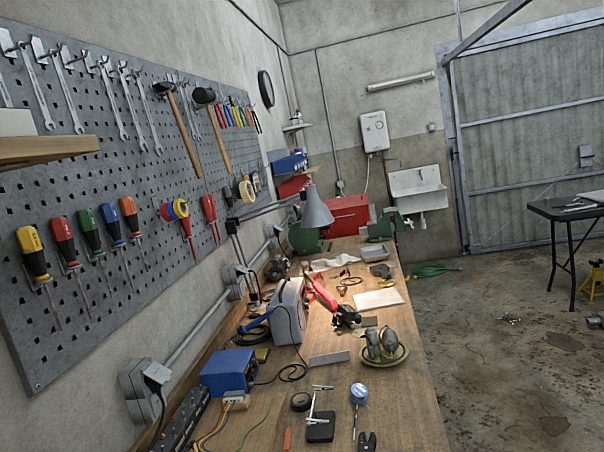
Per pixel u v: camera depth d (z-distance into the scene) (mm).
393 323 1343
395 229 2307
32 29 797
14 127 371
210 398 1096
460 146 3967
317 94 4084
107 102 996
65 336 754
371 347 1117
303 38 3974
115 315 899
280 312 1308
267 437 913
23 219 706
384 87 3931
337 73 4006
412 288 3733
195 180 1420
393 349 1091
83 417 782
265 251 2169
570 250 2752
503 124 3884
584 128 3796
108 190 945
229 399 1023
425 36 3805
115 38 1100
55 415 721
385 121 3877
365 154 4159
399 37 3841
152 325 1052
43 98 750
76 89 894
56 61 802
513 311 2972
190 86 1511
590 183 3905
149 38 1288
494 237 4171
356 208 2563
